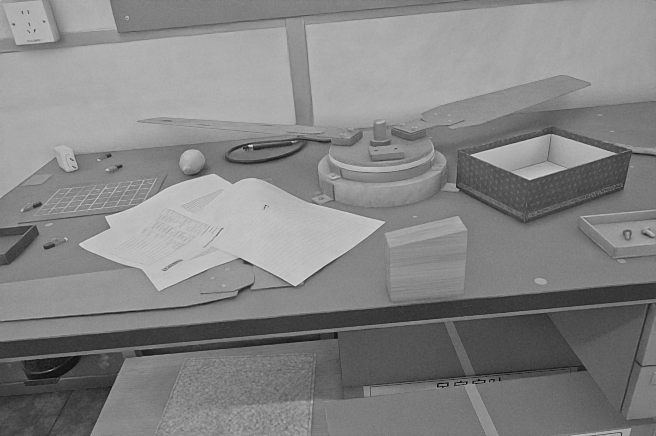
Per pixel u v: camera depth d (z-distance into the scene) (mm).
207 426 1212
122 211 906
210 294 635
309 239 728
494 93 1086
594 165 759
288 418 1213
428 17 1146
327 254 699
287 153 1102
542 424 968
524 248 681
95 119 1223
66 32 1130
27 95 1190
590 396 1018
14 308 649
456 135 1138
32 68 1163
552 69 1211
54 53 1150
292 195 894
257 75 1190
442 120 957
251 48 1161
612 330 762
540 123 1165
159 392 1332
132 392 1340
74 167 1109
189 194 865
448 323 1349
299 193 915
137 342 600
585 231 700
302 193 914
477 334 1301
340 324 600
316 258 687
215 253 732
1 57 1149
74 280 699
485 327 1323
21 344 595
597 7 1150
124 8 1095
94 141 1248
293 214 777
